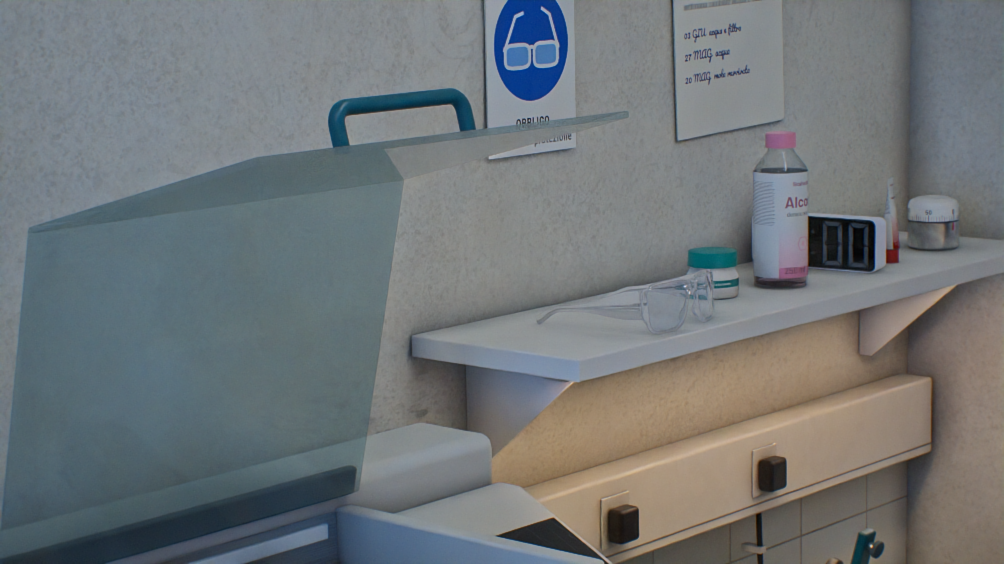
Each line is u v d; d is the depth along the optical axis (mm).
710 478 2595
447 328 2302
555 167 2418
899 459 2901
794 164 2753
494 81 2326
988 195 2878
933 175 2928
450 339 2243
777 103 2707
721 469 2610
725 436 2636
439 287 2299
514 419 2300
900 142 2929
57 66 1918
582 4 2427
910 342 2984
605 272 2498
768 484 2650
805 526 2840
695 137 2598
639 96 2514
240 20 2067
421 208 2268
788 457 2711
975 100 2873
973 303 2913
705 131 2605
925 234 2750
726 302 2421
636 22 2499
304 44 2129
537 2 2365
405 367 2272
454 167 2299
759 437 2661
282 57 2110
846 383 2884
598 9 2448
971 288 2912
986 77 2858
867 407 2833
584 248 2467
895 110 2913
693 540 2664
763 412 2751
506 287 2376
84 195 1952
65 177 1935
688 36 2564
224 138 2065
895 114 2914
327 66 2154
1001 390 2903
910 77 2931
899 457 2901
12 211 1897
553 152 2413
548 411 2446
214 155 2058
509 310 2383
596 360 2146
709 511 2599
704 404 2659
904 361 2985
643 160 2530
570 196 2441
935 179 2927
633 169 2518
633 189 2521
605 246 2493
